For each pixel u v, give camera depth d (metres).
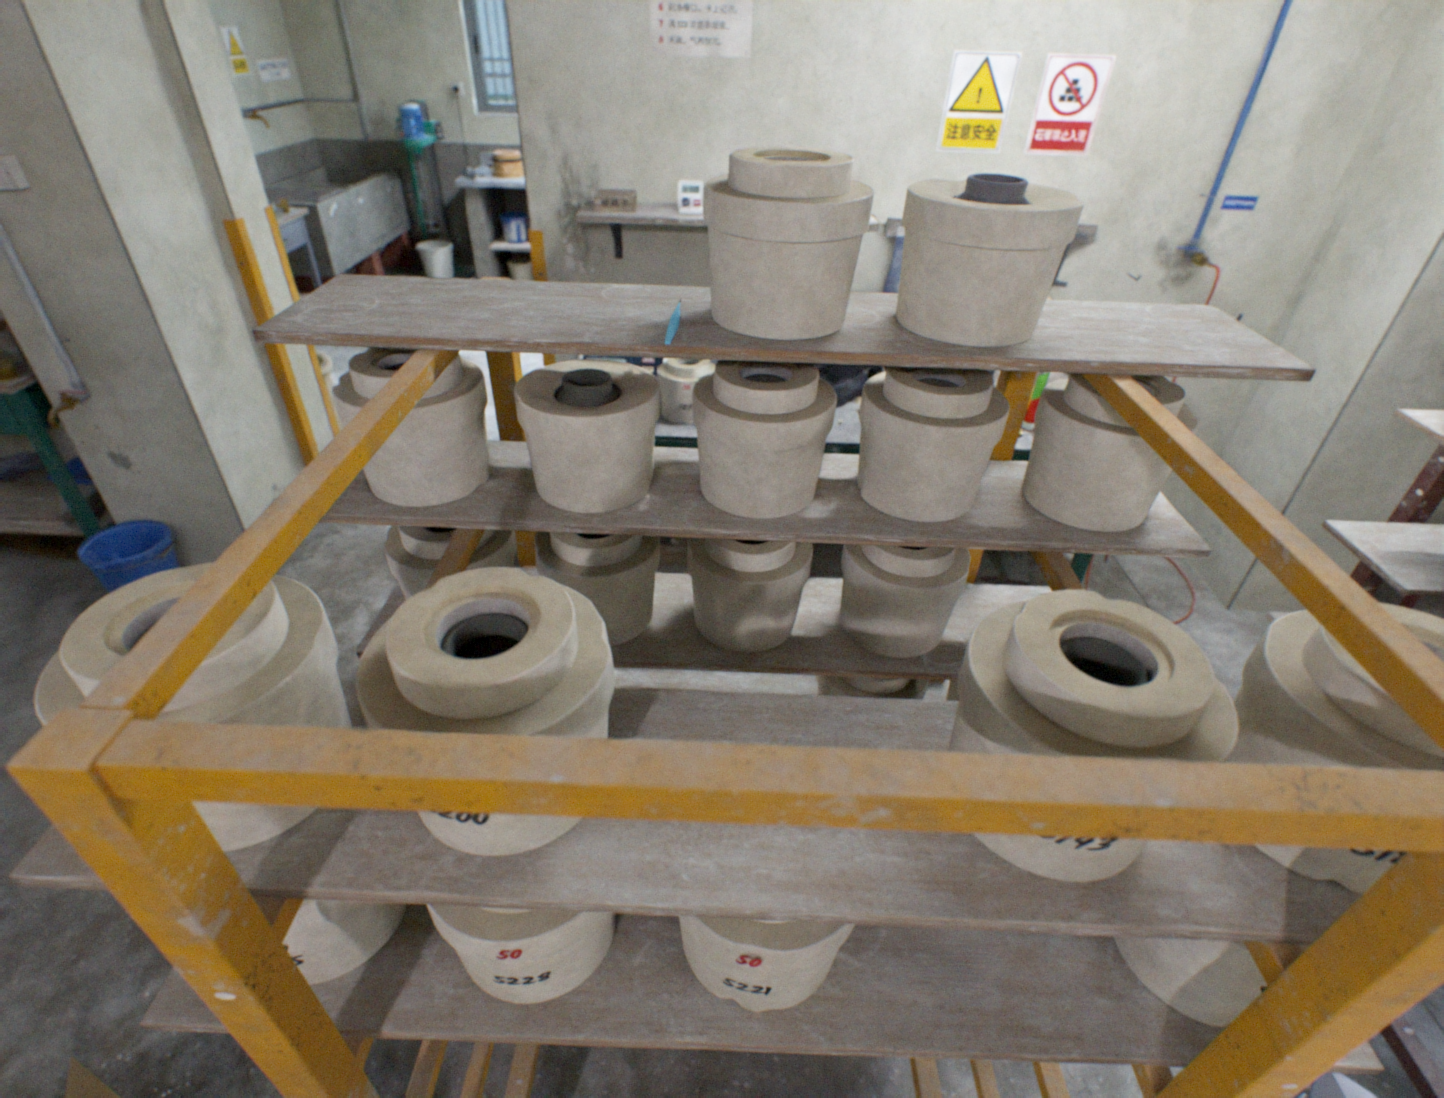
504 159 5.432
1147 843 0.564
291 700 0.537
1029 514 1.004
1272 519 0.581
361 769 0.372
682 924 0.708
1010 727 0.515
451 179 6.000
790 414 0.904
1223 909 0.560
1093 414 0.914
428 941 0.763
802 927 0.638
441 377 0.918
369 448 0.667
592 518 0.969
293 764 0.373
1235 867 0.588
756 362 0.973
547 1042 0.699
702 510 0.992
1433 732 0.433
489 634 0.582
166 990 0.719
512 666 0.503
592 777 0.372
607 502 0.972
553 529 0.964
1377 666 0.471
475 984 0.730
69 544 2.933
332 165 5.941
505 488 1.024
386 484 0.962
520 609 0.567
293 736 0.388
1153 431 0.725
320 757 0.377
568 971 0.697
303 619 0.580
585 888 0.560
